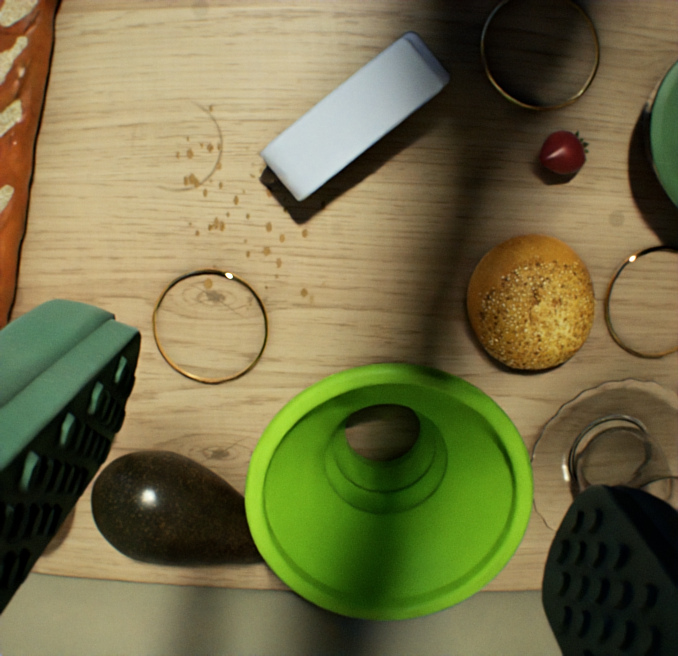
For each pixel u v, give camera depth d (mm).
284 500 407
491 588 509
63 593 520
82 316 77
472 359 469
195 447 483
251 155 439
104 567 506
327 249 452
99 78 427
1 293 438
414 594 409
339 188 444
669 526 77
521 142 437
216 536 445
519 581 508
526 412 477
